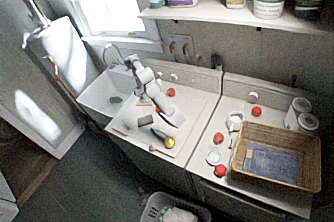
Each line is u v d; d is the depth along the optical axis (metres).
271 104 1.115
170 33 1.283
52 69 1.655
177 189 1.695
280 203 0.776
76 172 2.198
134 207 1.786
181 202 1.522
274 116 1.097
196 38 1.201
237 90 1.192
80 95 1.759
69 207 1.898
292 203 0.760
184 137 1.126
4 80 1.576
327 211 0.846
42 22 1.464
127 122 1.308
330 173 0.880
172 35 1.278
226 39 1.087
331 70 0.844
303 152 0.892
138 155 1.394
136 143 1.169
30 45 1.454
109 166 2.165
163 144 1.126
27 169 2.390
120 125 1.304
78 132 2.577
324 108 0.904
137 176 2.013
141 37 1.514
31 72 1.798
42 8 1.692
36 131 2.013
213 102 1.285
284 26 0.626
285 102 1.039
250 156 0.936
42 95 1.981
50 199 2.005
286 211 0.752
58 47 1.524
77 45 1.692
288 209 0.749
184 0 0.875
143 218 1.467
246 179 0.839
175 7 0.930
